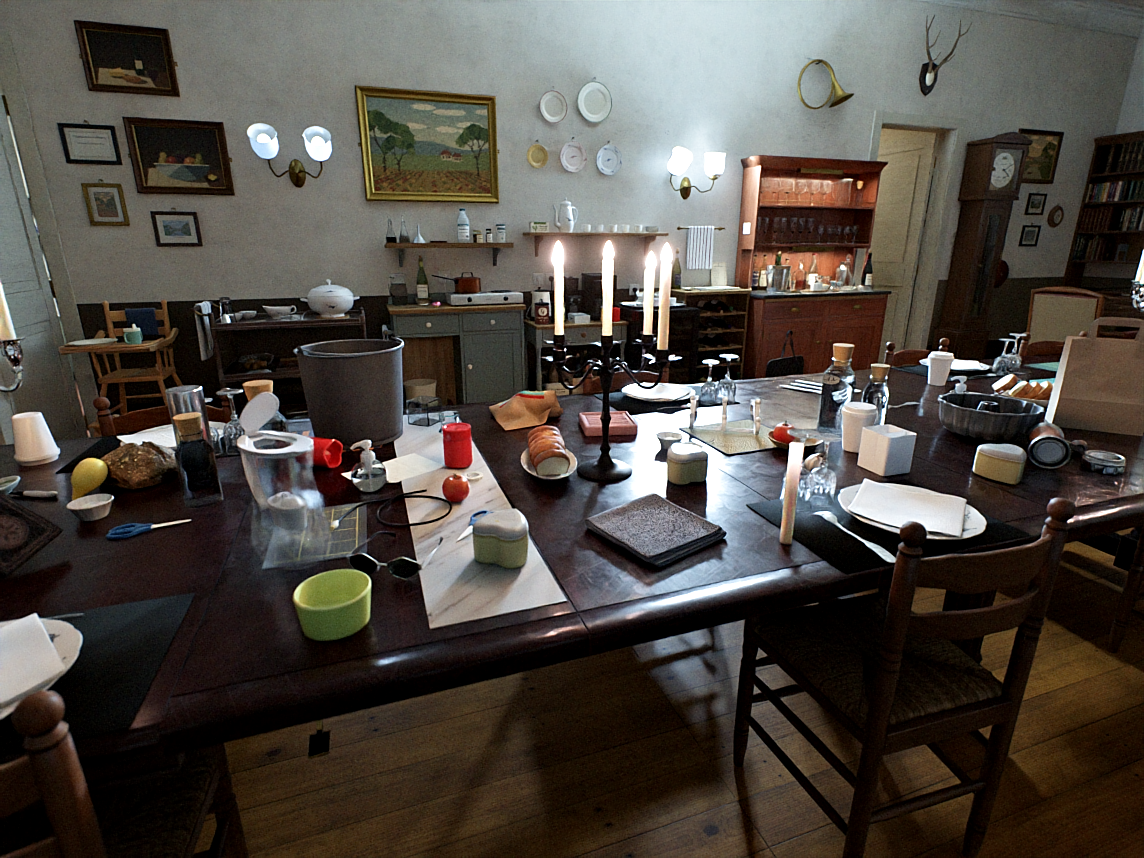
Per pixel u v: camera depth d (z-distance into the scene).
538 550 1.115
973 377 2.525
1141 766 1.554
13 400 3.045
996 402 1.846
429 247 3.968
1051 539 1.073
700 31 4.365
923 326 5.874
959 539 1.105
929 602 2.262
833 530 1.186
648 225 4.650
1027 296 6.257
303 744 1.624
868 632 1.374
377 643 0.857
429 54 3.835
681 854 1.332
